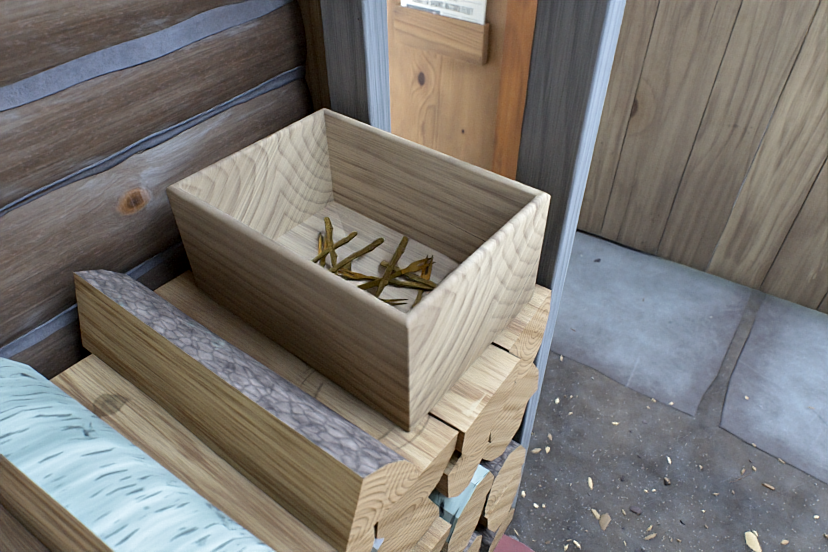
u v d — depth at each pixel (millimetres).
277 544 492
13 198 574
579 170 627
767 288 1601
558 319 1559
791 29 1249
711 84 1395
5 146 544
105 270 644
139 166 673
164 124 676
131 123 639
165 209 718
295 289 562
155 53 633
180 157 710
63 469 446
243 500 522
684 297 1620
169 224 733
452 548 795
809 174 1387
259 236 561
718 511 1166
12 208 582
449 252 748
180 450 561
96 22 567
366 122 767
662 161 1565
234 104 752
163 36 636
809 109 1313
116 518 416
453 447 588
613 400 1365
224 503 520
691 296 1623
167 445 565
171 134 694
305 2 759
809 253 1488
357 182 790
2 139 541
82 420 516
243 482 535
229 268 632
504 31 1652
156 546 402
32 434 471
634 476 1222
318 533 496
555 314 797
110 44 594
